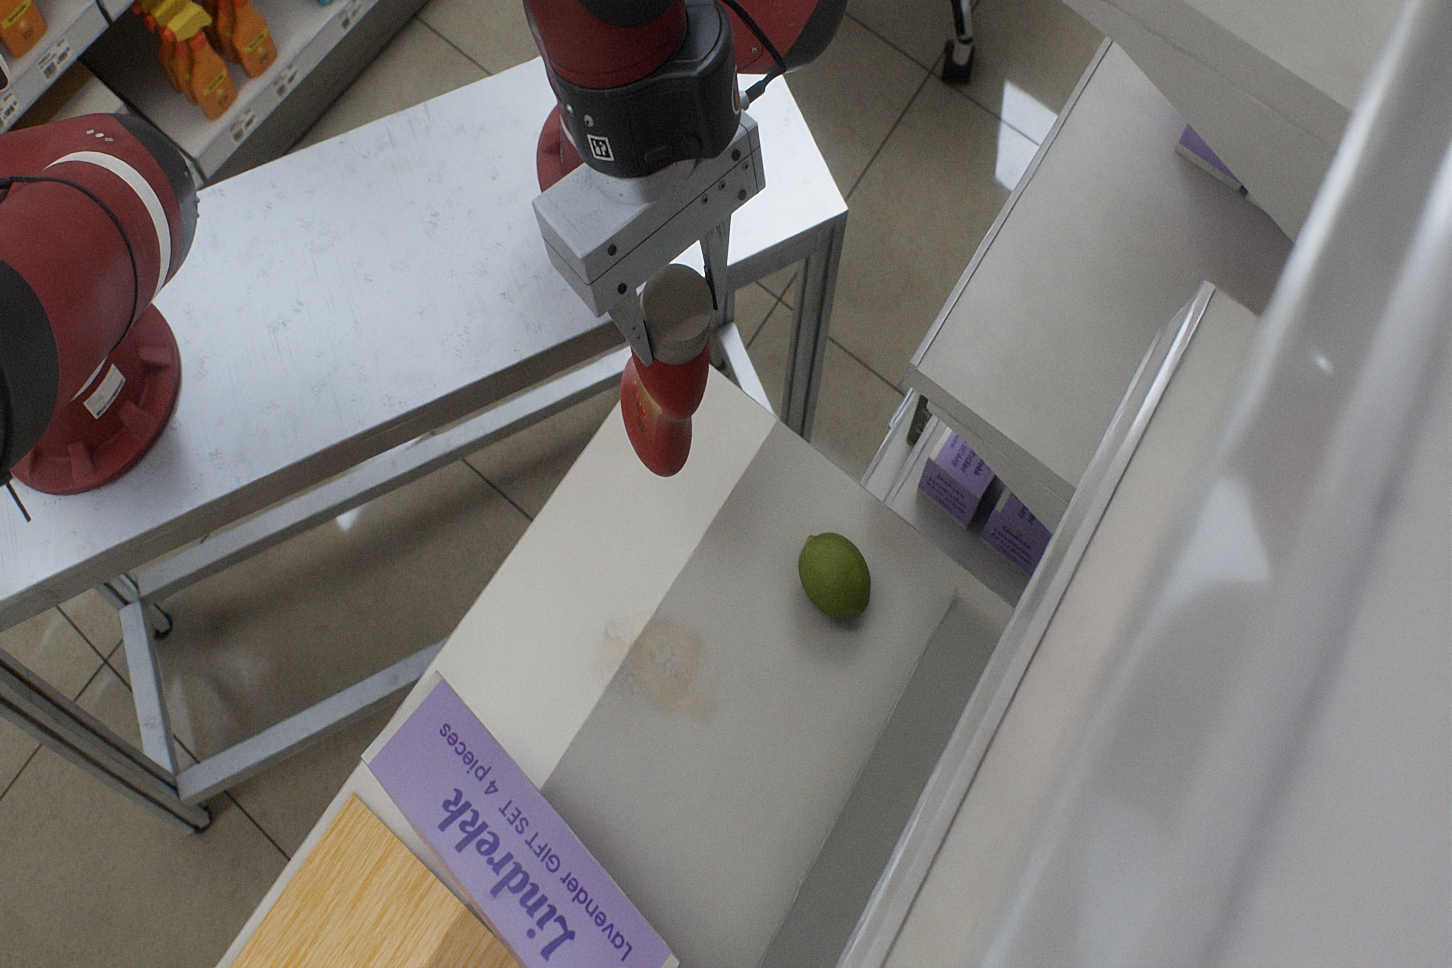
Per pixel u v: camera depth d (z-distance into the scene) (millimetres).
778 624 1007
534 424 1965
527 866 728
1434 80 176
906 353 2170
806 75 2421
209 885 1759
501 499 2023
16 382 587
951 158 2351
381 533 1990
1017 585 1267
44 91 1889
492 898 719
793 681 988
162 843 1779
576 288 696
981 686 547
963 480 1233
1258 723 115
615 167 648
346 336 1250
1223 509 160
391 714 1871
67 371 650
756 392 1967
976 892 473
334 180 1328
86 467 1162
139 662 1747
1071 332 981
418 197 1324
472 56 2404
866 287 2224
